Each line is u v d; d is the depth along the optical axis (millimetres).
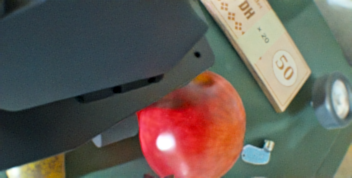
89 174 200
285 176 277
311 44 331
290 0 329
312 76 321
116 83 50
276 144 278
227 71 267
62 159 173
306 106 307
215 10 264
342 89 285
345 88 285
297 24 325
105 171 206
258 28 284
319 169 303
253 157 259
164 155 167
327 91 263
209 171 170
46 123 84
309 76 318
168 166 169
